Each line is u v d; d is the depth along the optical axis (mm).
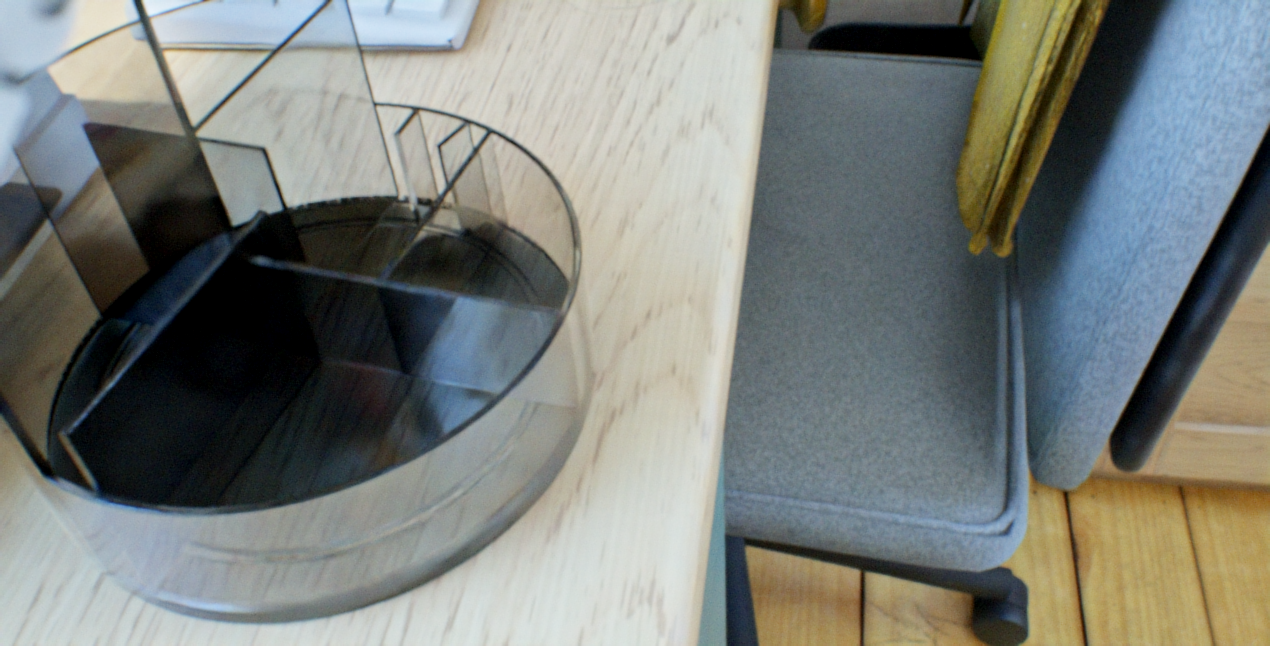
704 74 395
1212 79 413
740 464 628
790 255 736
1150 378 542
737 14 422
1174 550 1095
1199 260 466
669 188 351
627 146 368
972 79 886
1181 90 431
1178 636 1030
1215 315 498
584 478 272
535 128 378
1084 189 537
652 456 276
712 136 369
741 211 343
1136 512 1128
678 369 296
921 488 612
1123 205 476
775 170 809
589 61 405
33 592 258
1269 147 445
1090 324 516
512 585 252
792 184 796
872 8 1321
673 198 347
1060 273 567
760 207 783
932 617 1059
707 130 371
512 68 405
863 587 1086
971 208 557
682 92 388
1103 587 1071
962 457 625
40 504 276
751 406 650
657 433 281
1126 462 575
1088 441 548
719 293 316
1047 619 1051
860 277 718
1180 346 517
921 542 602
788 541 628
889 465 622
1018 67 497
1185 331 511
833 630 1056
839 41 1298
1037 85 449
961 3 1300
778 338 682
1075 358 533
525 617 246
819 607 1073
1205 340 509
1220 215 447
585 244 334
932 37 1283
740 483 627
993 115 529
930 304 702
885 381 662
